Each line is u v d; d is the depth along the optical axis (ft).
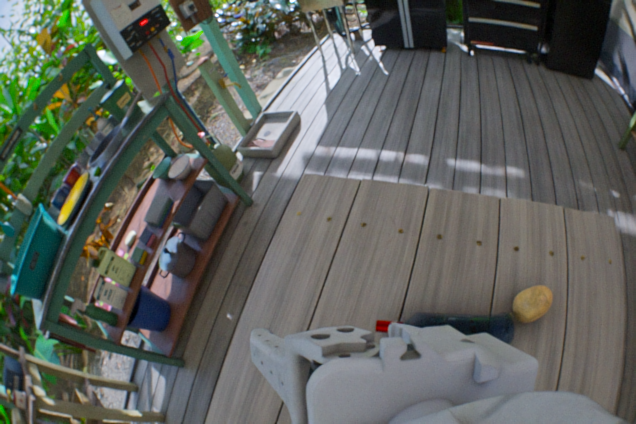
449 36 7.556
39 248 1.411
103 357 4.354
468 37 6.079
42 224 1.463
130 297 2.701
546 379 0.716
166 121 10.358
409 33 6.498
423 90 5.972
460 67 6.319
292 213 1.400
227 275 4.352
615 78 5.108
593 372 0.651
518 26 5.077
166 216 3.332
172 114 3.030
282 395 0.255
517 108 5.082
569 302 0.847
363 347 0.216
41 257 1.436
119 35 2.359
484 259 1.053
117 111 2.597
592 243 0.938
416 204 1.271
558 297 0.875
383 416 0.165
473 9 5.254
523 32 5.210
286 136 5.862
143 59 3.214
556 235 1.016
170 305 3.748
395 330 0.453
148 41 3.025
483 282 1.003
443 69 6.449
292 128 6.023
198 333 3.822
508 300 0.935
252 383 0.950
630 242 2.946
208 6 4.100
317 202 1.403
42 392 0.994
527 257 1.005
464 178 4.400
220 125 8.419
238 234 4.792
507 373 0.178
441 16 5.796
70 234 1.755
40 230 1.429
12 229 1.293
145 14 2.592
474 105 5.361
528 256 1.006
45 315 1.294
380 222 1.261
